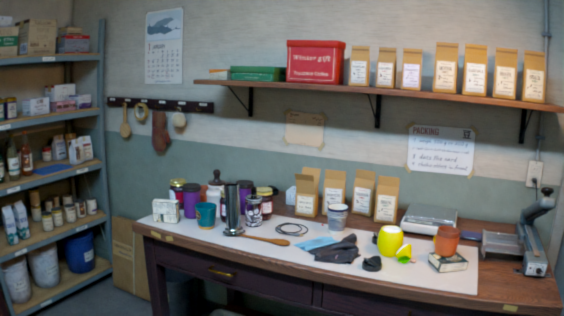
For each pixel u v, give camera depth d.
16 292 1.930
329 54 1.653
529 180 1.653
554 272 1.690
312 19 1.918
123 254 2.576
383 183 1.703
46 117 2.077
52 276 2.251
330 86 1.617
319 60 1.671
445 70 1.524
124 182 2.578
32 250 2.171
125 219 2.580
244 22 2.054
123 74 2.432
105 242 2.780
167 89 2.310
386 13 1.783
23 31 1.902
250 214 1.592
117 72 2.451
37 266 2.168
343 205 1.599
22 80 2.253
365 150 1.931
